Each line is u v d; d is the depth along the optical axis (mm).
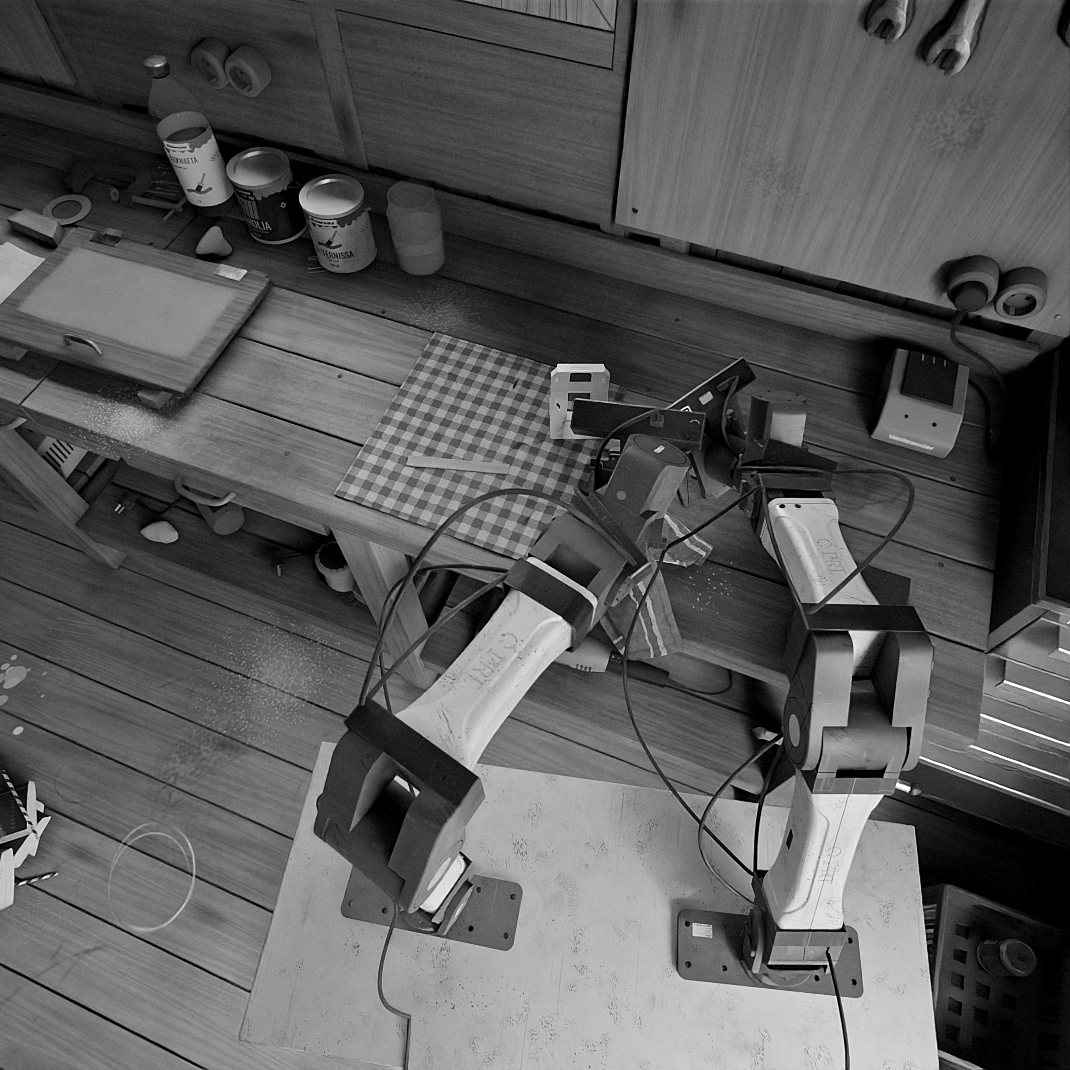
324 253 1256
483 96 1119
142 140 1427
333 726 1783
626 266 1254
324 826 520
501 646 534
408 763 476
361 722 487
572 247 1262
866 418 1133
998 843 1660
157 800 1698
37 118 1484
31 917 1580
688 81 979
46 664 1857
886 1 817
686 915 843
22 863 1632
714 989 816
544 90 1076
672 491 630
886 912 854
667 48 955
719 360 1190
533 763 1742
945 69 863
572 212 1231
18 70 1406
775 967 759
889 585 894
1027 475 1056
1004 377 1163
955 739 909
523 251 1309
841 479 1078
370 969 824
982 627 965
